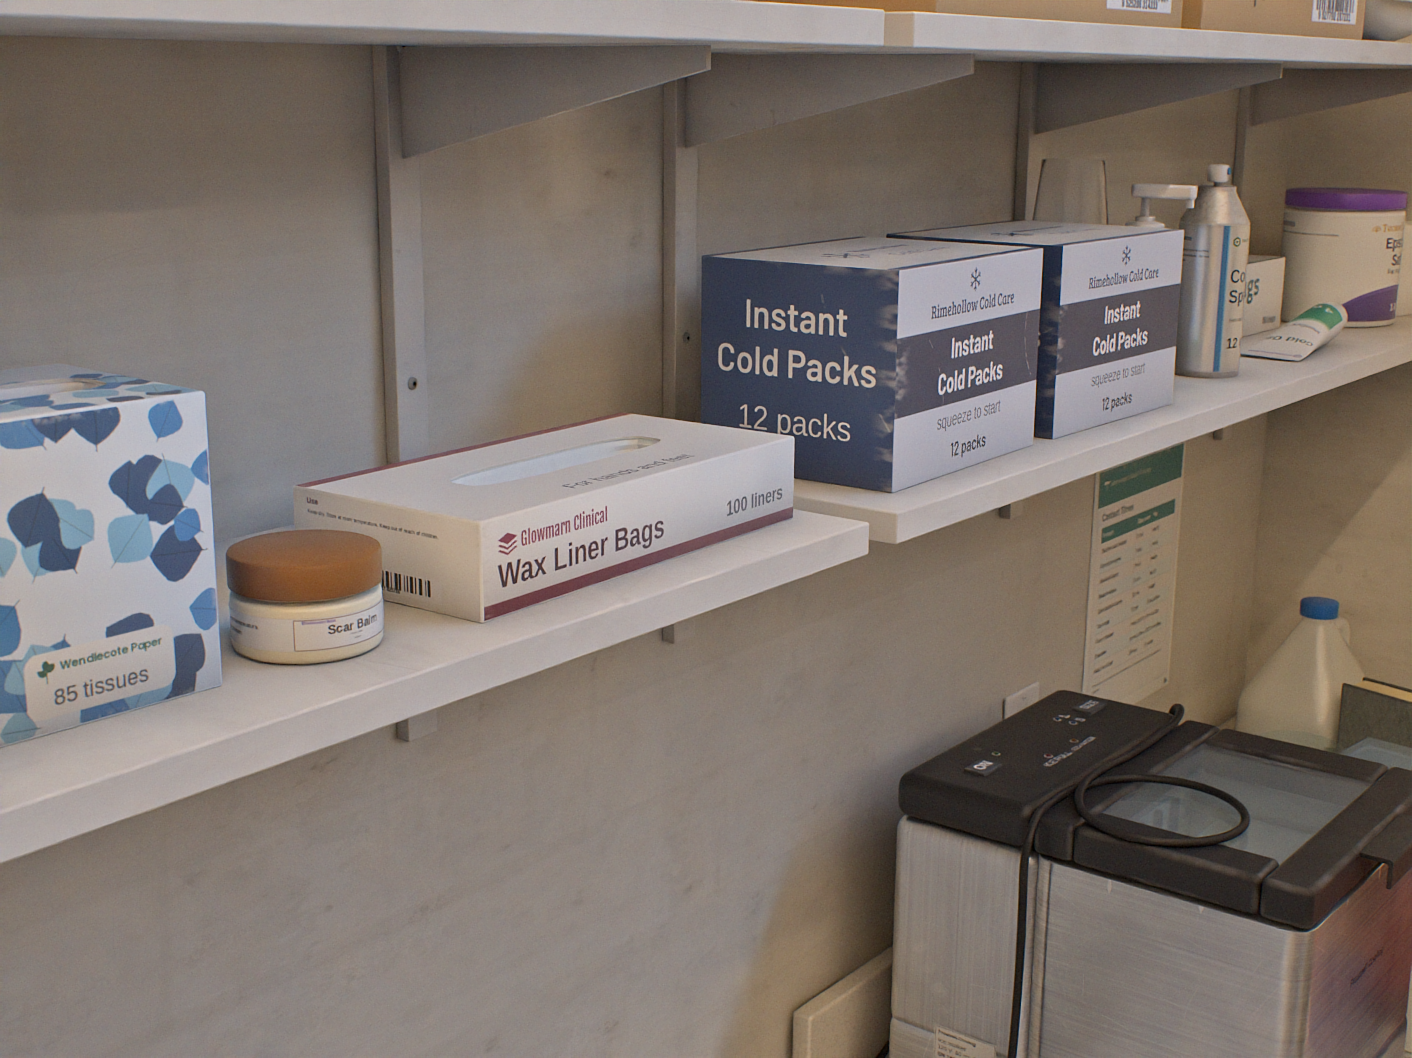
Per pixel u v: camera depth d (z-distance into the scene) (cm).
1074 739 161.3
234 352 102.2
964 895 151.9
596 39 86.7
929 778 153.0
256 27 70.2
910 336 113.3
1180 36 130.1
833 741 159.6
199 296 99.8
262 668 79.7
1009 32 111.0
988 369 122.6
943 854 152.5
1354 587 227.4
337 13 70.3
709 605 95.6
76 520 70.8
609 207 125.3
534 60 100.3
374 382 110.8
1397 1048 158.9
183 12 64.9
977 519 174.1
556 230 121.5
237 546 82.0
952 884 152.5
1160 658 214.4
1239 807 146.6
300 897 112.6
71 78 91.6
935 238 135.1
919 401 115.5
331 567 79.3
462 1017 126.3
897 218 154.6
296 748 74.5
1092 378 135.3
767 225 140.1
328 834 113.6
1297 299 196.0
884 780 167.7
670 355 131.8
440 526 86.8
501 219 117.2
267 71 101.0
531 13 78.6
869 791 165.9
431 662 80.7
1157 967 141.8
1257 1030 137.5
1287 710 215.5
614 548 93.9
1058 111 166.6
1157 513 207.1
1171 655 217.6
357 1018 118.2
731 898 150.7
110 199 94.5
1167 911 140.4
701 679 142.5
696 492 99.1
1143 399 142.7
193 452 74.3
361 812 115.6
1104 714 168.6
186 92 97.1
